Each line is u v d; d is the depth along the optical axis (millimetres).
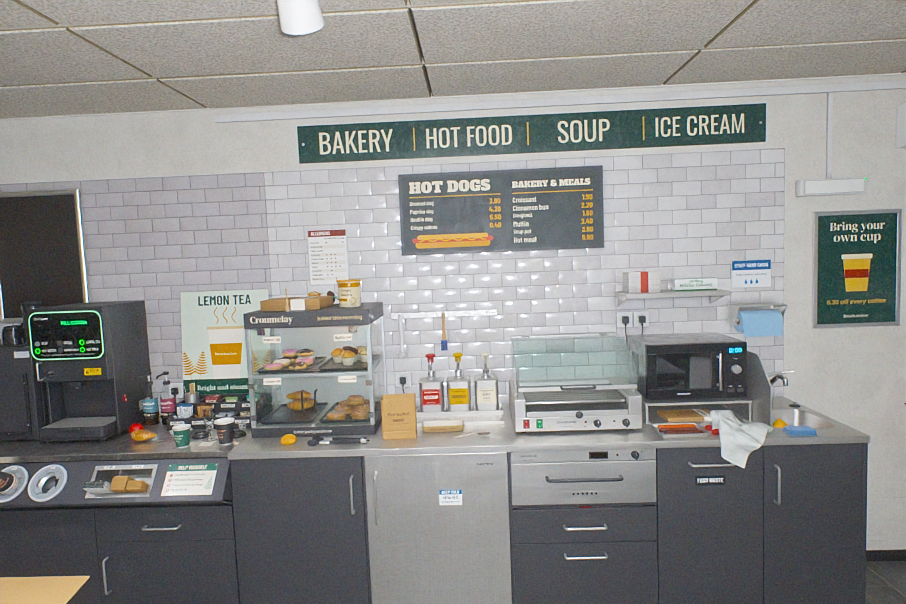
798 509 2560
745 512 2569
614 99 3101
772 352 3192
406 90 2993
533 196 3153
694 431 2591
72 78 2609
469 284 3222
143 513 2671
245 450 2646
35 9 1912
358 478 2621
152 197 3248
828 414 3219
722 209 3142
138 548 2685
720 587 2600
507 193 3157
